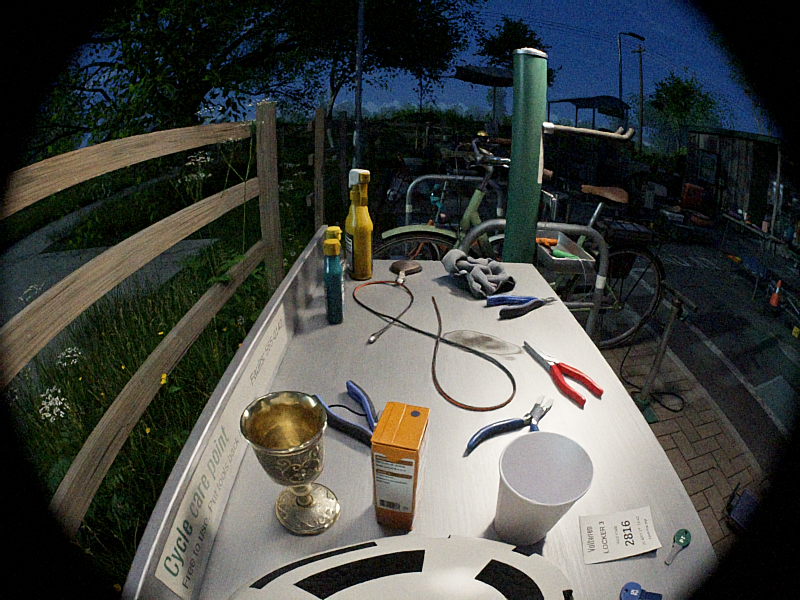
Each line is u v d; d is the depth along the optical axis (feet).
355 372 1.700
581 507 1.000
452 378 1.673
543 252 3.549
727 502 2.841
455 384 1.634
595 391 1.532
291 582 0.498
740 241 18.548
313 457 0.842
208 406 1.030
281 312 1.737
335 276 1.971
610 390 1.548
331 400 1.519
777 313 7.997
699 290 9.927
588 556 0.818
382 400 1.533
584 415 1.414
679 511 0.873
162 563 0.554
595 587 0.710
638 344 7.097
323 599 0.516
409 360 1.796
